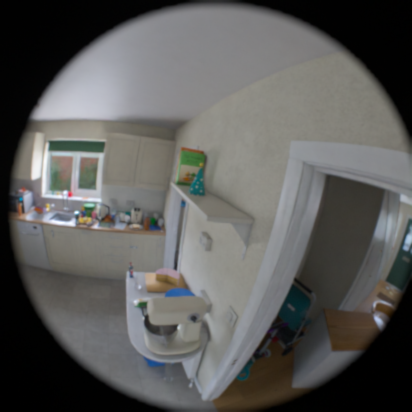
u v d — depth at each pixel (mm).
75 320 1391
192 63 644
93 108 1448
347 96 329
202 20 330
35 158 1670
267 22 295
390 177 244
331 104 386
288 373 1284
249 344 686
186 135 1954
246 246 747
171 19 321
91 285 2106
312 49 354
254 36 383
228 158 969
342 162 364
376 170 276
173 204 2369
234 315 756
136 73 747
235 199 871
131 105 1425
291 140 531
